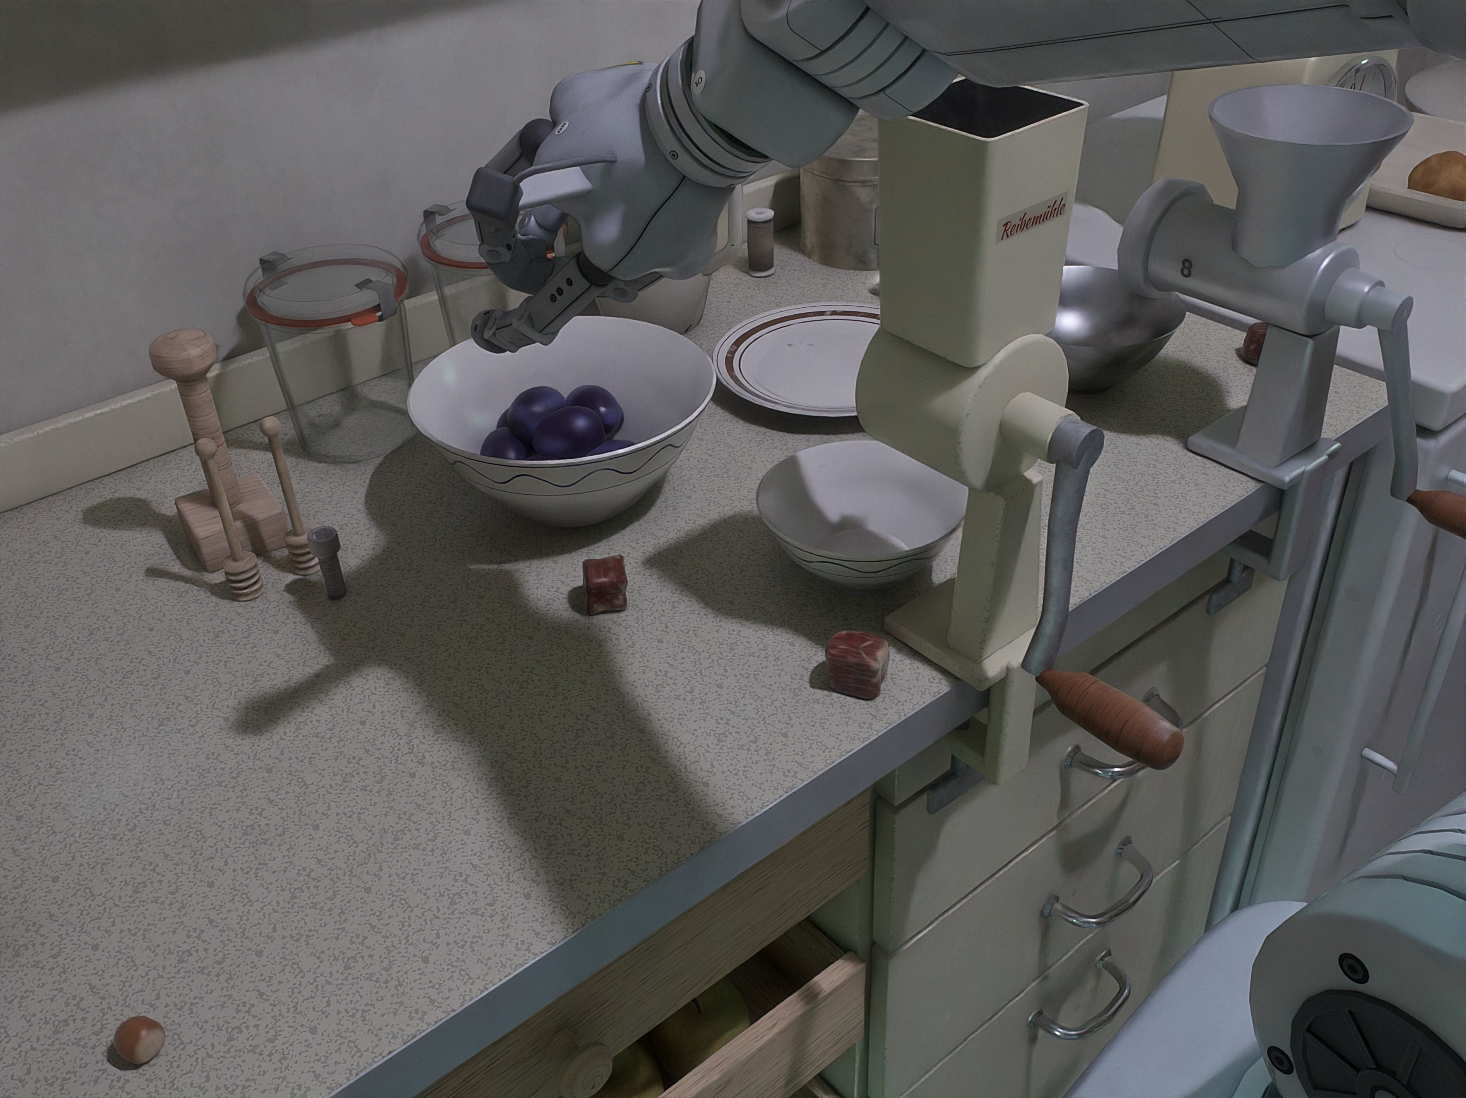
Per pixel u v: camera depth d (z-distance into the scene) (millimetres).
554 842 684
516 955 629
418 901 657
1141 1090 540
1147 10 386
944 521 843
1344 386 1033
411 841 688
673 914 682
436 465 984
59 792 726
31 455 946
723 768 723
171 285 977
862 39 497
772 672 785
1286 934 432
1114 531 888
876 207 1202
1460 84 1678
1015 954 1123
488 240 670
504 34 1063
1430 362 1058
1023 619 778
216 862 682
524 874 668
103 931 649
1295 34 369
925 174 637
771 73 531
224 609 852
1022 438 687
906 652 796
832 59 506
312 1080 580
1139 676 1052
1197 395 1030
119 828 703
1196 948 604
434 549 898
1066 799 1060
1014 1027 1190
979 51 455
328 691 785
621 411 951
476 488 877
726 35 530
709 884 692
